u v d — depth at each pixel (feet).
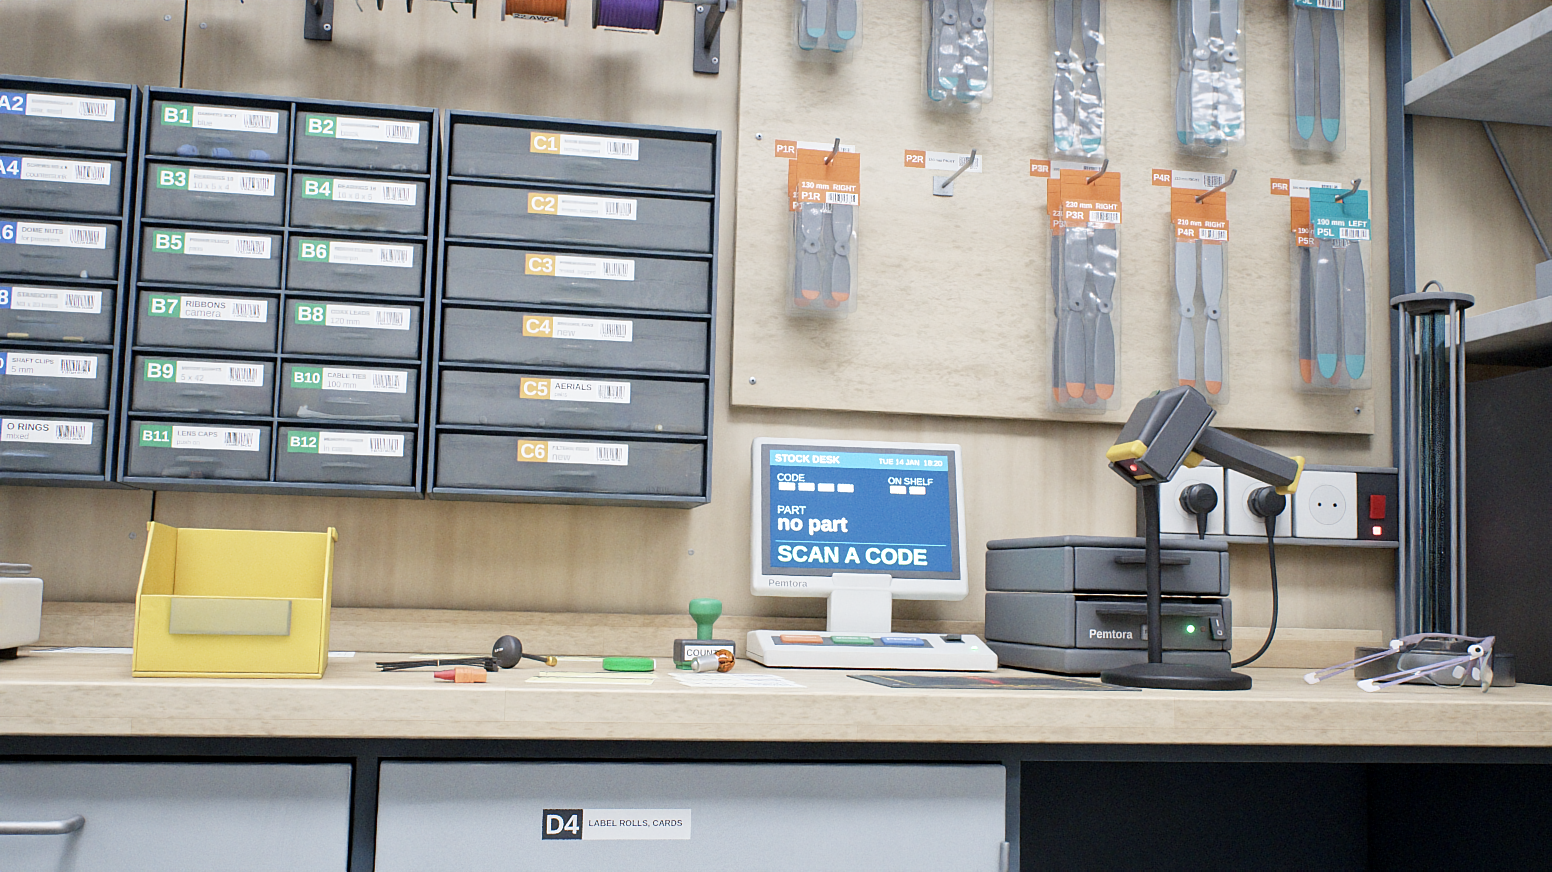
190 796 3.980
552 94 6.213
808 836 4.255
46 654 5.102
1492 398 6.268
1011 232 6.431
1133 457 4.889
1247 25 6.719
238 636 4.134
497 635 5.918
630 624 6.013
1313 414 6.597
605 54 6.268
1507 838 5.594
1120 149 6.555
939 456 6.066
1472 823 5.792
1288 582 6.580
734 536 6.173
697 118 6.311
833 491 5.968
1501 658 5.354
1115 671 4.863
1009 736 4.266
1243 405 6.543
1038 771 6.229
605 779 4.172
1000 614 5.855
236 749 4.073
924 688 4.455
